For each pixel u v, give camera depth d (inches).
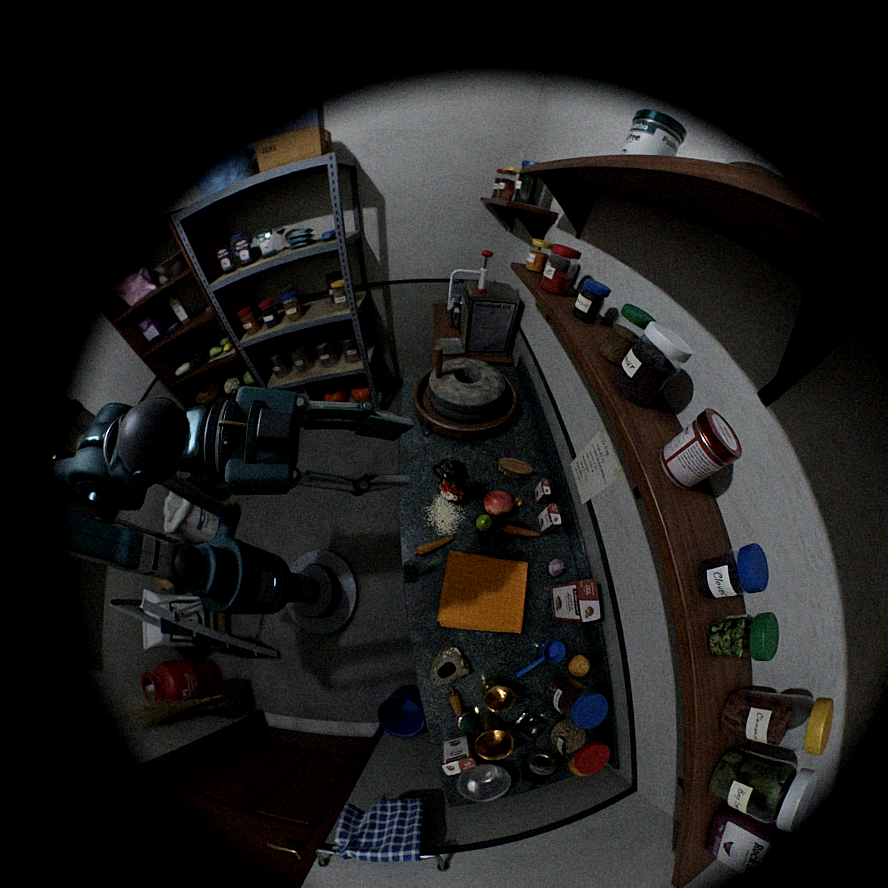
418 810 14.72
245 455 6.14
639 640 19.99
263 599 26.05
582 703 18.48
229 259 16.16
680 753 11.68
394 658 50.69
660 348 10.01
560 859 8.08
